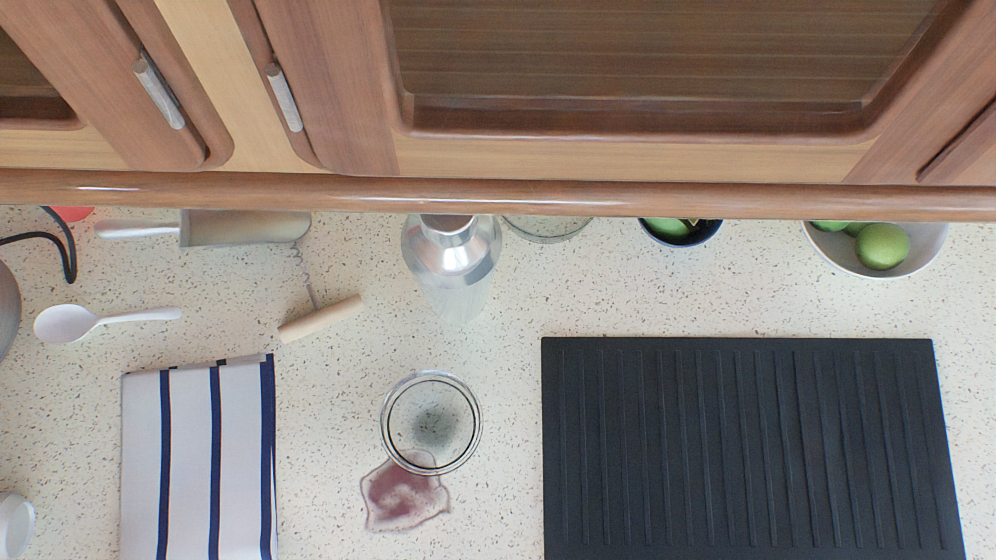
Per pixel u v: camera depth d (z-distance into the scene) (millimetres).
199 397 955
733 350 966
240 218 1018
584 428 940
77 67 380
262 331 983
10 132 436
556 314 988
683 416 943
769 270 1003
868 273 970
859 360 961
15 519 887
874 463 931
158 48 374
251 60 392
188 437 944
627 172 460
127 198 501
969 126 406
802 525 913
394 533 920
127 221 984
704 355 965
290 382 966
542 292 996
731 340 970
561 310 989
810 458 933
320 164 470
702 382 956
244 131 453
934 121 407
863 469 929
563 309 990
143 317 979
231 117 440
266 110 432
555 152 441
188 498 925
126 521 918
